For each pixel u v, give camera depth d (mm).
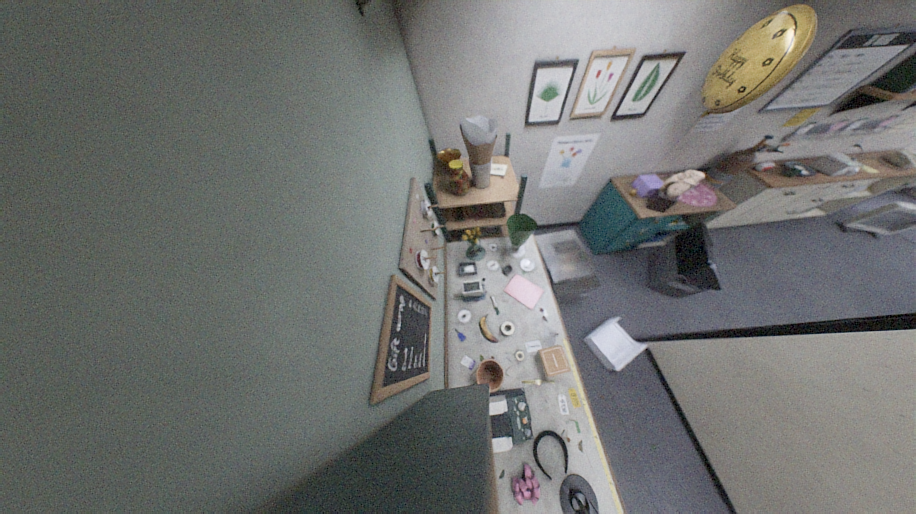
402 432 344
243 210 209
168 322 151
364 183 456
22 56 111
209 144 188
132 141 144
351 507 175
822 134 1760
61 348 112
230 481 174
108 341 126
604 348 1846
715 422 1274
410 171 829
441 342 1012
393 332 491
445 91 1175
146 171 149
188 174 171
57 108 119
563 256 1840
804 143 1874
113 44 141
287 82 282
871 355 725
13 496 97
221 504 167
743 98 987
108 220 131
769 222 2669
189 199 170
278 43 275
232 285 192
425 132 1258
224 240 190
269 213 235
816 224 2630
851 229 2569
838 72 1330
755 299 2082
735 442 1178
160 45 164
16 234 104
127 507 126
